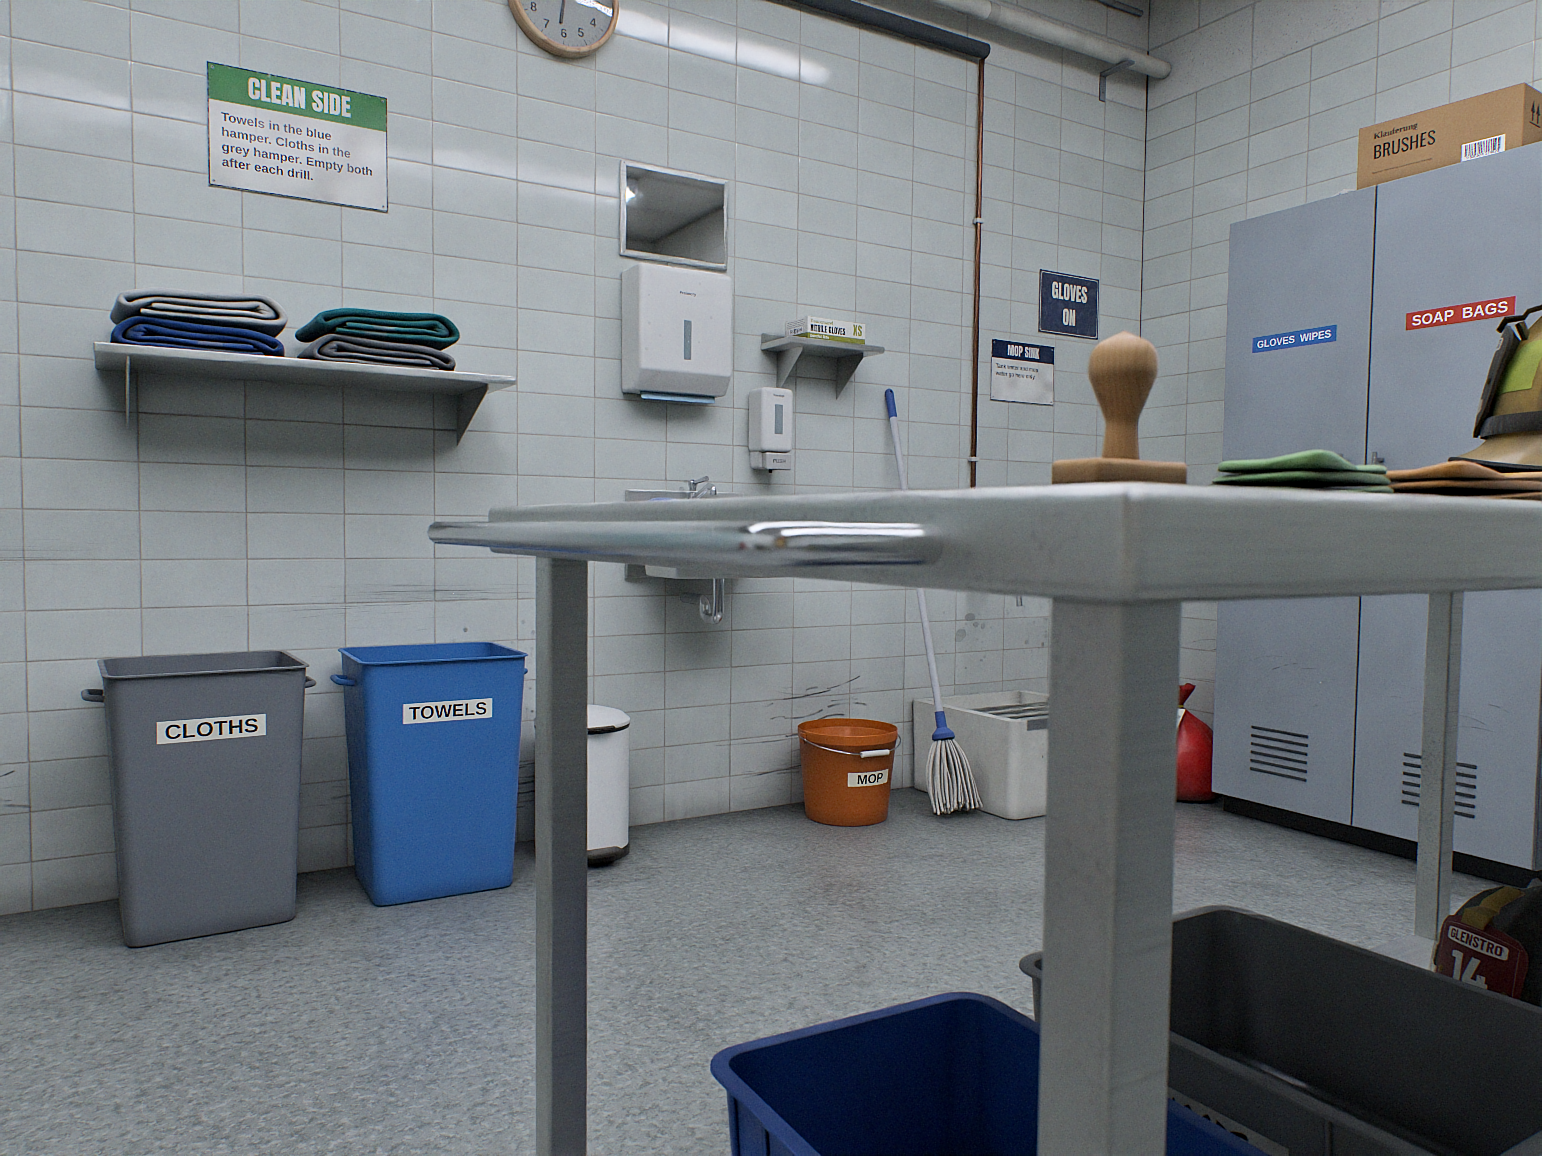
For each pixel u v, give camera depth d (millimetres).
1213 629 3903
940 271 3646
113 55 2421
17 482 2370
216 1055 1779
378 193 2717
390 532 2777
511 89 2878
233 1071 1728
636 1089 1686
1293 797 3158
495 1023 1904
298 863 2704
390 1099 1649
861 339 3309
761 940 2301
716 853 2913
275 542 2640
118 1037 1837
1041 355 3894
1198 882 2715
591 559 749
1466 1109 1073
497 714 2562
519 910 2465
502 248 2887
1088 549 364
